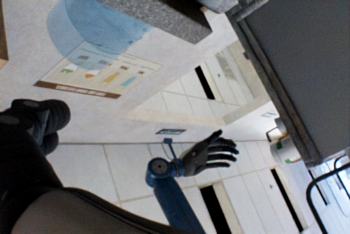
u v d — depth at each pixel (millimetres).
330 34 985
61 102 170
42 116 147
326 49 984
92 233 67
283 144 1069
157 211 2847
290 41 1053
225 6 468
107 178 2615
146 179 1061
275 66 1067
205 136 4013
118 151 2894
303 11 1046
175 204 958
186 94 4588
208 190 3721
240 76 7168
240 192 4247
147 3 399
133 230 69
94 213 72
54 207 72
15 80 1530
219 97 5591
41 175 89
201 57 2053
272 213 4653
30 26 1255
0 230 74
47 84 1666
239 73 7234
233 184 4219
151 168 1031
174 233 70
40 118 143
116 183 2660
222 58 6859
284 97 1021
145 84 2098
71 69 1629
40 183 86
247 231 3835
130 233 68
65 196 75
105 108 2196
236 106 5922
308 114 979
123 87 2017
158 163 1049
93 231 67
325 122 947
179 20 457
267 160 5671
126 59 1741
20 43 1318
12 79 1514
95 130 2486
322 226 1612
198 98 4833
